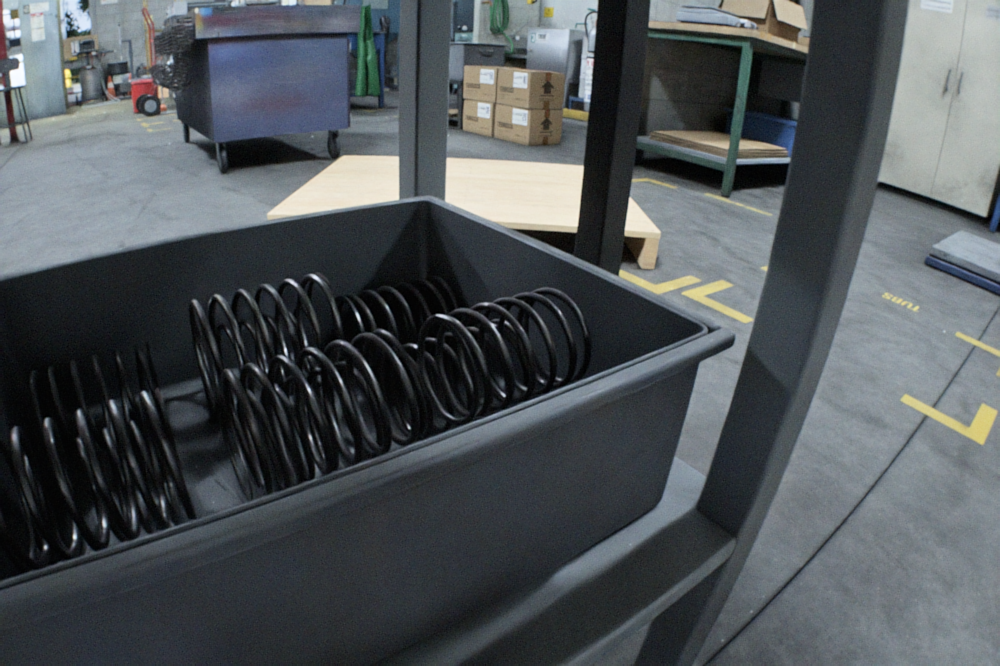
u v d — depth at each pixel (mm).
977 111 2951
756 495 374
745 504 382
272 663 250
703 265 1826
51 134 5072
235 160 3166
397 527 260
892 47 244
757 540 775
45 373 448
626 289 413
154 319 494
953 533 753
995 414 1066
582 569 371
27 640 168
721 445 391
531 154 3492
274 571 228
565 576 365
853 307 1591
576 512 350
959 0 2788
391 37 7781
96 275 447
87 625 183
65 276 430
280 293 465
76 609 178
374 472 229
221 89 2577
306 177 2733
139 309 482
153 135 4335
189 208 2234
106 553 178
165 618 204
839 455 950
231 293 531
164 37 2961
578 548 374
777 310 332
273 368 357
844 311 1558
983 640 565
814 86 273
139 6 10458
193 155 3366
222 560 210
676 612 462
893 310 1594
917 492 849
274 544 222
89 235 1928
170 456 274
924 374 1230
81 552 341
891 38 240
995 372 1251
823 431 1018
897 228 2636
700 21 2610
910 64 3252
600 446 333
